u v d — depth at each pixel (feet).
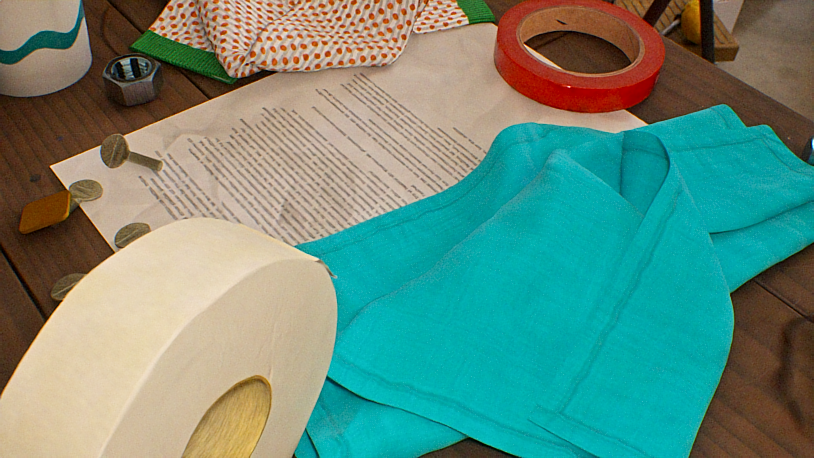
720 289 1.196
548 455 1.054
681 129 1.540
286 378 0.923
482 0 1.859
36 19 1.461
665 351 1.150
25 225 1.312
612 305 1.193
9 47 1.479
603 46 1.779
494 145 1.411
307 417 1.040
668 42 1.801
